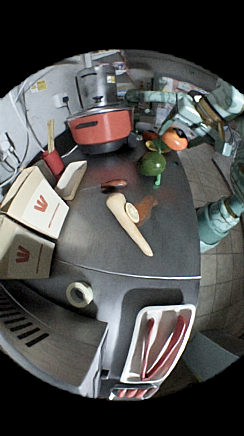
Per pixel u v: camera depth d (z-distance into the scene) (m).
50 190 0.177
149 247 0.206
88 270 0.203
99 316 0.162
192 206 0.257
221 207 0.372
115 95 0.286
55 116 0.249
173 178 0.301
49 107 0.179
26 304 0.097
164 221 0.242
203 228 0.496
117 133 0.269
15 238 0.108
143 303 0.173
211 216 0.447
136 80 0.626
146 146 0.390
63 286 0.187
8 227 0.094
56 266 0.205
